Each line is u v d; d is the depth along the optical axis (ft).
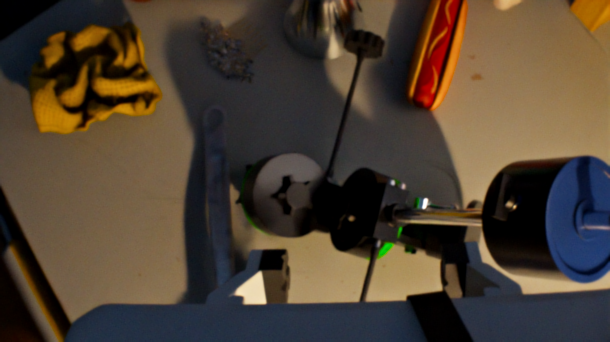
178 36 2.425
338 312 0.675
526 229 1.190
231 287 0.776
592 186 1.210
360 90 2.323
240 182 2.241
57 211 2.239
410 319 0.654
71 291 2.151
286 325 0.664
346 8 2.212
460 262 0.785
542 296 0.665
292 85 2.340
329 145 2.266
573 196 1.185
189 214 2.215
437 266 2.123
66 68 2.389
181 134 2.304
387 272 2.125
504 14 2.394
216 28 2.416
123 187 2.255
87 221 2.223
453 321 0.629
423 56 2.263
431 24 2.278
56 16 2.486
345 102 2.311
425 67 2.233
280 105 2.319
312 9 2.171
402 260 2.135
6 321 5.001
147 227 2.207
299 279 2.132
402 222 1.801
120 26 2.453
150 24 2.448
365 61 2.356
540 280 2.090
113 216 2.225
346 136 2.273
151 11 2.465
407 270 2.124
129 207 2.232
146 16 2.460
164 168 2.269
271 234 2.033
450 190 2.198
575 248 1.183
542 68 2.320
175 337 0.660
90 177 2.272
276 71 2.360
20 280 2.417
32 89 2.167
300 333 0.651
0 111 2.371
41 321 2.365
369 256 1.919
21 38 2.465
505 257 1.275
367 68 2.348
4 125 2.352
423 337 0.628
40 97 2.149
